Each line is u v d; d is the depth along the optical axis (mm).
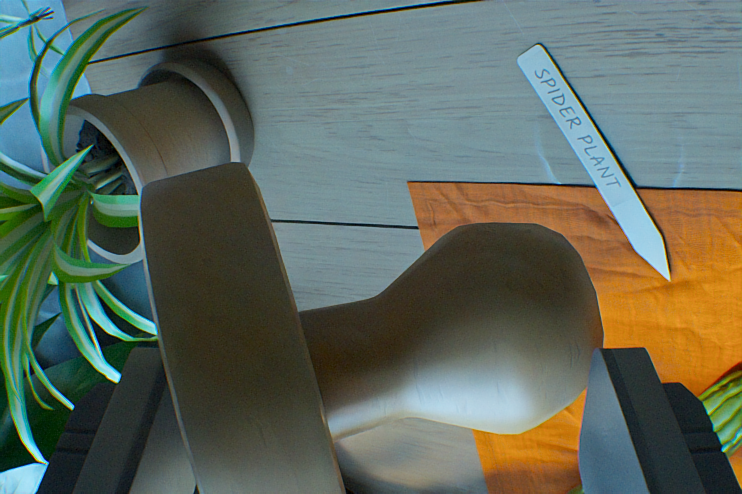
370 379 116
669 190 367
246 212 102
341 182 486
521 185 414
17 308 435
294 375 92
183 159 464
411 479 584
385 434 576
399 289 123
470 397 118
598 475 111
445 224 455
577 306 117
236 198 104
